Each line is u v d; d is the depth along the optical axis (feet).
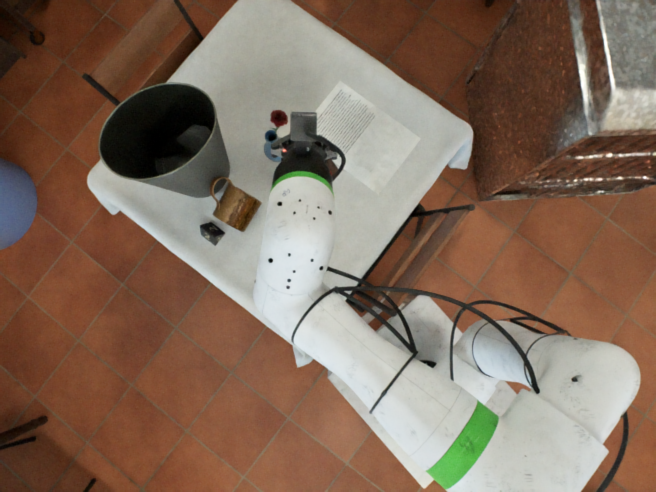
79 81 6.574
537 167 4.427
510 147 4.990
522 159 4.702
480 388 2.890
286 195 1.901
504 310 6.149
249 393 6.021
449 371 2.974
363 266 3.741
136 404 6.004
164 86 2.899
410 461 3.616
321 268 1.928
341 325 1.966
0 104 6.536
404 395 1.787
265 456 5.920
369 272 4.760
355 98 3.941
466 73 6.572
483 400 2.923
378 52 6.614
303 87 3.956
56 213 6.329
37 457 5.916
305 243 1.744
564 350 1.831
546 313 6.142
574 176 5.030
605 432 1.635
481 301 2.581
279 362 6.071
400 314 2.201
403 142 3.891
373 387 1.852
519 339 2.361
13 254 6.258
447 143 3.866
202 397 6.015
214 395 6.018
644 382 6.021
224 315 6.149
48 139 6.465
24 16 6.712
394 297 3.533
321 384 6.034
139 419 5.980
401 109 3.929
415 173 3.854
